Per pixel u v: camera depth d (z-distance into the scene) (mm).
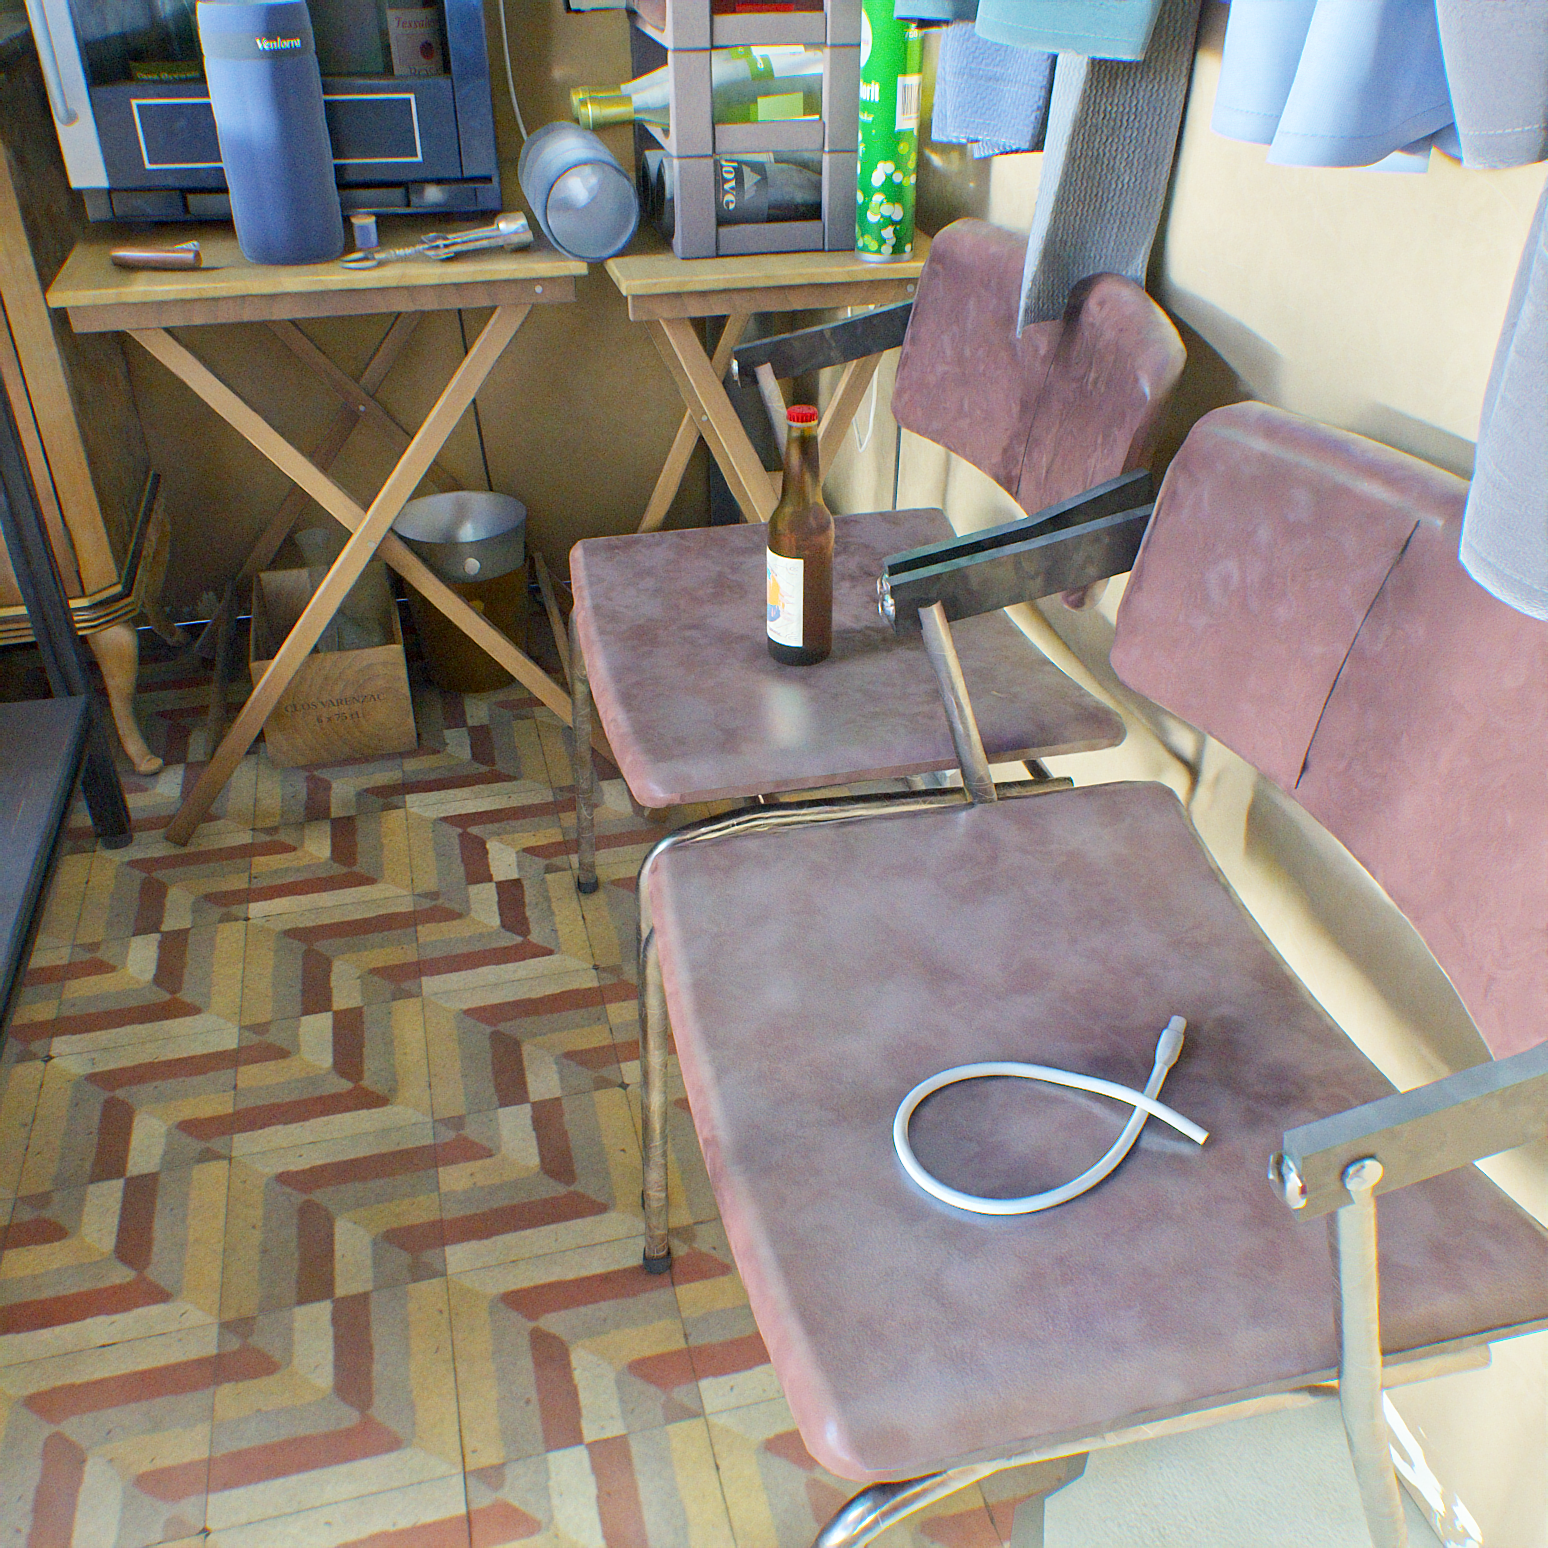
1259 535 960
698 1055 928
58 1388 1247
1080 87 1148
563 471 2501
